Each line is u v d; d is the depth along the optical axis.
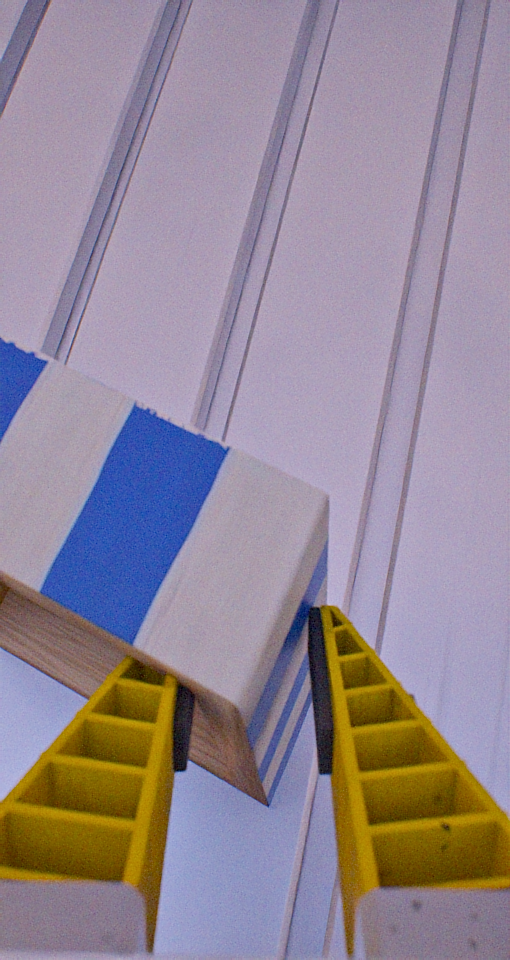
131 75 0.283
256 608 0.123
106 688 0.121
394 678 0.126
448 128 0.282
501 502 0.218
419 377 0.247
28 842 0.097
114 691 0.123
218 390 0.250
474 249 0.248
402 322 0.246
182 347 0.242
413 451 0.225
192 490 0.130
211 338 0.242
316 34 0.302
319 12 0.306
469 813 0.103
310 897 0.197
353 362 0.236
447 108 0.285
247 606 0.123
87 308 0.249
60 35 0.293
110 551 0.127
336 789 0.115
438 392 0.231
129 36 0.290
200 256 0.253
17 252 0.258
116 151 0.276
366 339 0.239
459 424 0.227
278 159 0.281
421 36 0.281
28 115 0.279
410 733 0.114
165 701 0.119
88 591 0.125
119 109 0.278
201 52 0.285
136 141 0.288
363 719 0.123
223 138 0.270
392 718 0.124
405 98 0.272
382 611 0.210
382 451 0.239
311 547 0.129
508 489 0.219
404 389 0.246
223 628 0.122
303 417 0.231
